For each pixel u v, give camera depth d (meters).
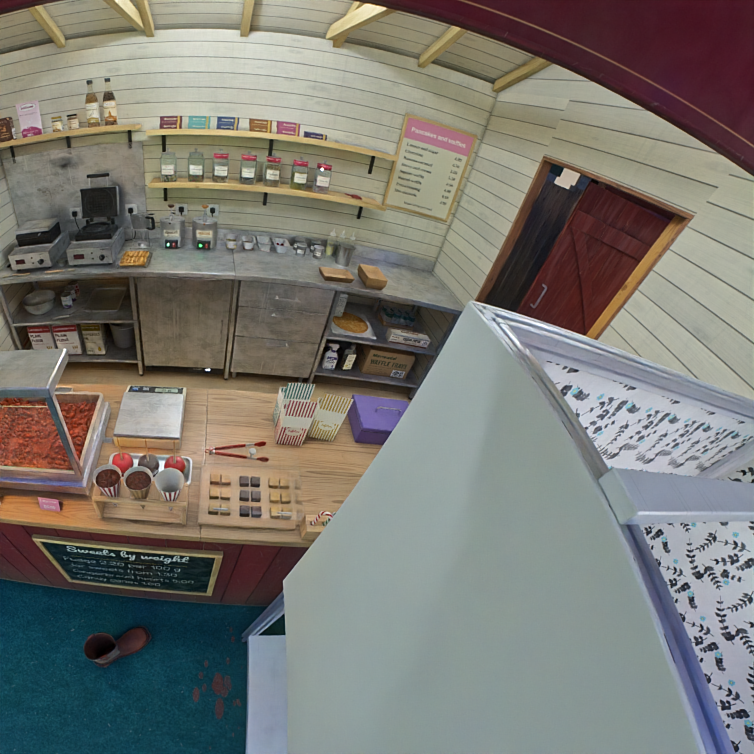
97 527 1.102
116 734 1.452
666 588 0.107
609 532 0.138
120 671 1.624
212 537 1.076
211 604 1.809
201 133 1.586
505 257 1.480
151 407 1.285
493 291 2.327
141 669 1.630
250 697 1.347
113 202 2.044
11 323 2.434
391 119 1.427
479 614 0.254
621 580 0.125
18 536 1.273
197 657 1.658
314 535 1.030
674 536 0.466
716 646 0.324
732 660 0.286
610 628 0.126
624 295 0.815
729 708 0.267
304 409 1.110
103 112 1.633
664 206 0.528
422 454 0.373
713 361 0.490
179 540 1.142
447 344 0.316
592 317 1.463
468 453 0.291
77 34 1.213
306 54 1.223
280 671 1.401
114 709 1.519
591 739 0.116
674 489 0.127
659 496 0.126
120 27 1.181
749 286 0.355
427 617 0.334
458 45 0.889
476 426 0.279
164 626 1.750
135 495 1.008
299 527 1.084
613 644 0.121
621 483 0.134
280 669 1.406
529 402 0.211
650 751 0.081
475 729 0.221
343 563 0.587
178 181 1.915
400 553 0.409
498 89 1.043
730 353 0.437
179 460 1.154
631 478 0.135
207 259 2.131
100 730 1.461
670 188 0.490
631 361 0.254
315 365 2.521
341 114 1.482
